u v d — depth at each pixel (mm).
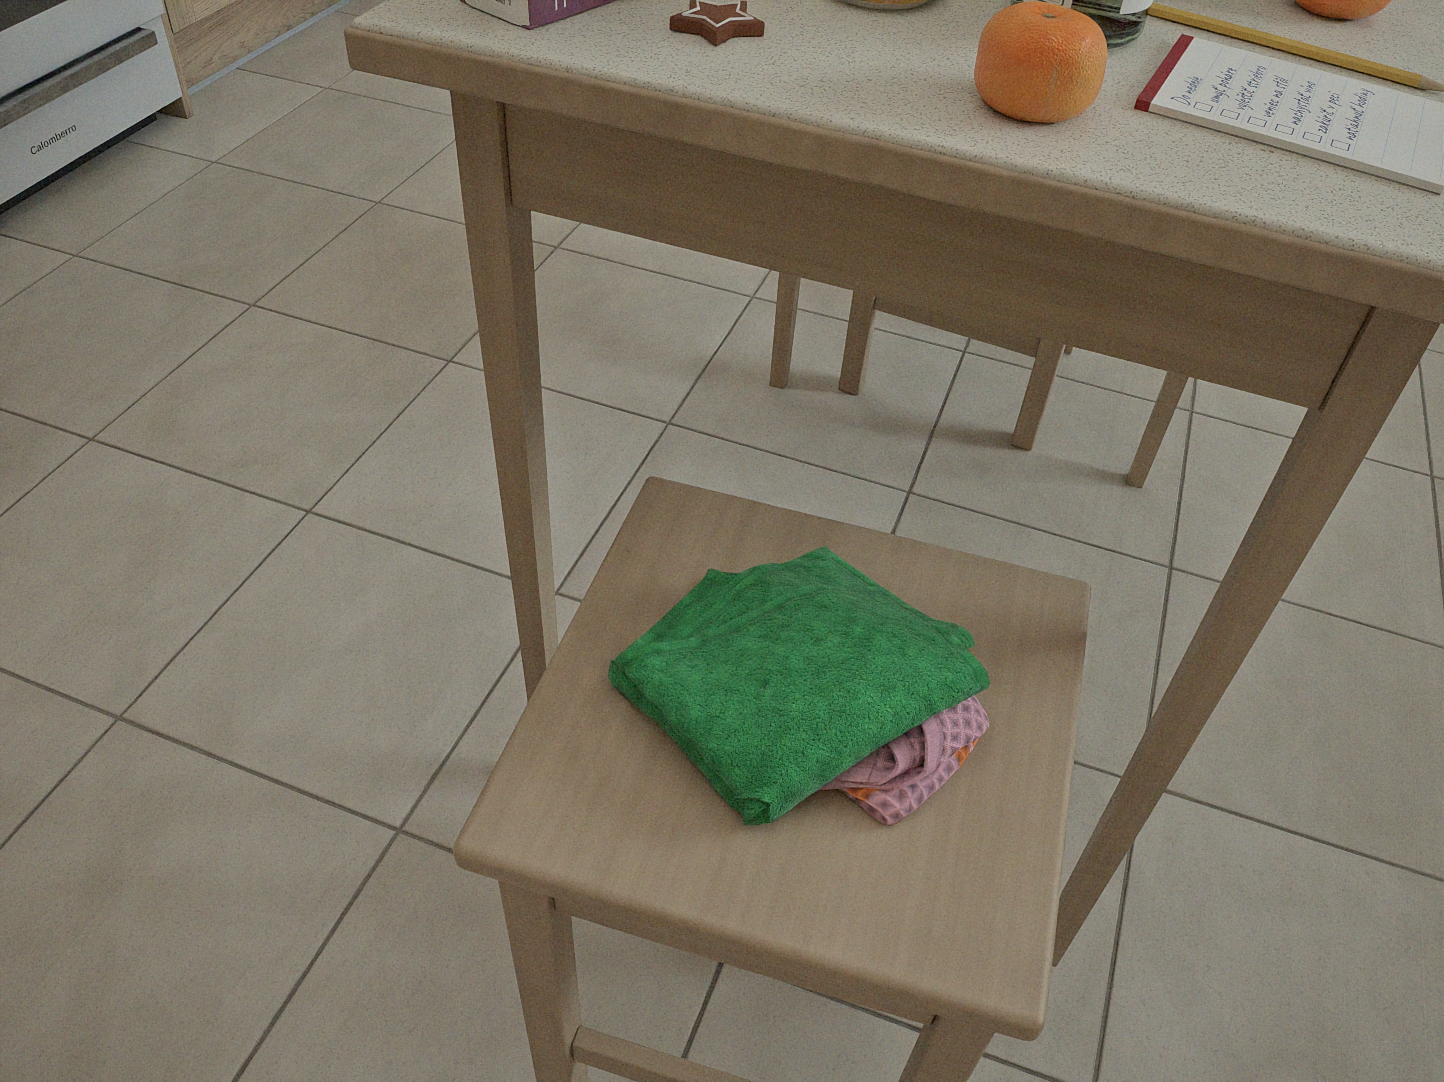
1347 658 1319
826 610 648
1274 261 506
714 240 656
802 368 1650
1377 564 1433
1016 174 524
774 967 625
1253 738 1231
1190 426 1611
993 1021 550
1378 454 1590
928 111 554
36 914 1013
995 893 591
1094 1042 989
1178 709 765
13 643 1225
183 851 1067
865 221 614
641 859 593
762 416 1569
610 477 1465
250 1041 949
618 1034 973
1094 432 1586
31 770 1117
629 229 672
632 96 565
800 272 650
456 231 1860
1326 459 603
